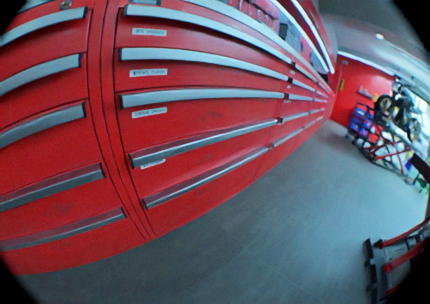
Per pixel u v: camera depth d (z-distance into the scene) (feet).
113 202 1.110
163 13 0.570
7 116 0.231
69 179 0.673
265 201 2.932
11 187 0.314
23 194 0.381
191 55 0.865
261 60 1.471
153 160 1.103
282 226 2.336
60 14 0.190
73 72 0.503
